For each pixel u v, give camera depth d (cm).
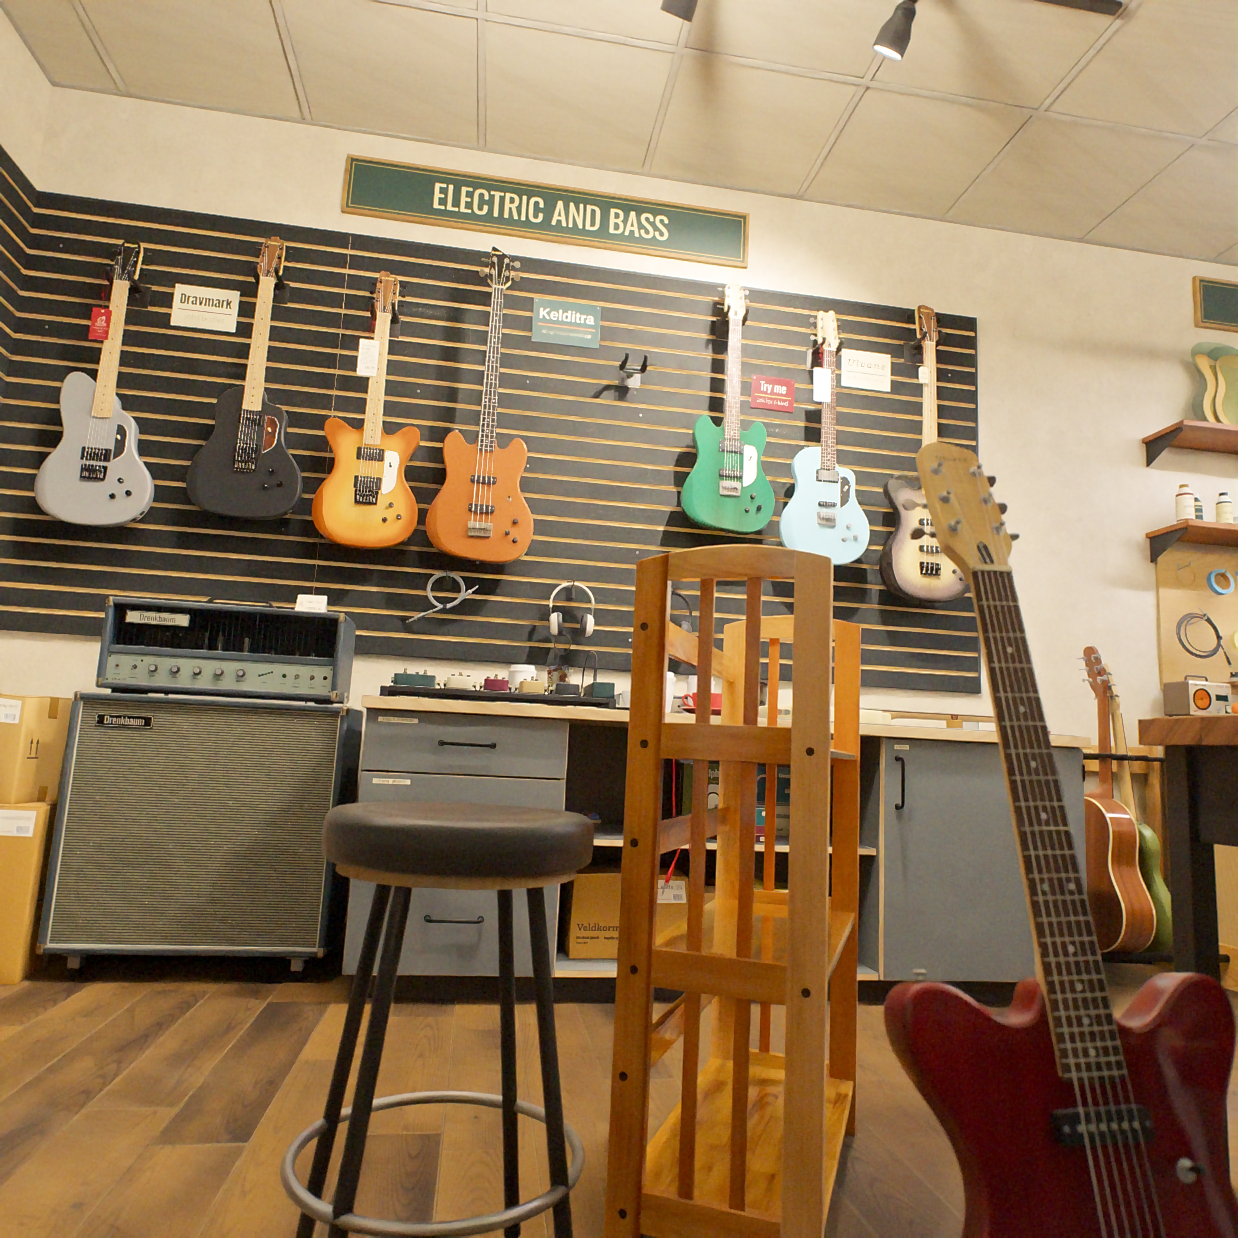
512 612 303.2
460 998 235.1
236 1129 151.1
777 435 328.6
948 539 90.3
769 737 116.7
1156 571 348.2
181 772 242.6
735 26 266.2
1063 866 77.9
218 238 304.9
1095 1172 69.9
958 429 341.3
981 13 257.2
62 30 280.8
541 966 103.0
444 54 282.8
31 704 242.2
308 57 286.8
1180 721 106.4
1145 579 347.5
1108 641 341.0
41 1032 193.6
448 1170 140.4
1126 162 316.5
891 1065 200.0
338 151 318.4
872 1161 151.2
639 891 119.1
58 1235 117.2
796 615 118.1
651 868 119.0
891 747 257.3
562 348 319.7
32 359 290.6
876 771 259.8
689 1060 114.0
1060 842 78.7
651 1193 112.5
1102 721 306.5
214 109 312.3
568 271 324.3
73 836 236.0
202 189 308.4
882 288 346.8
